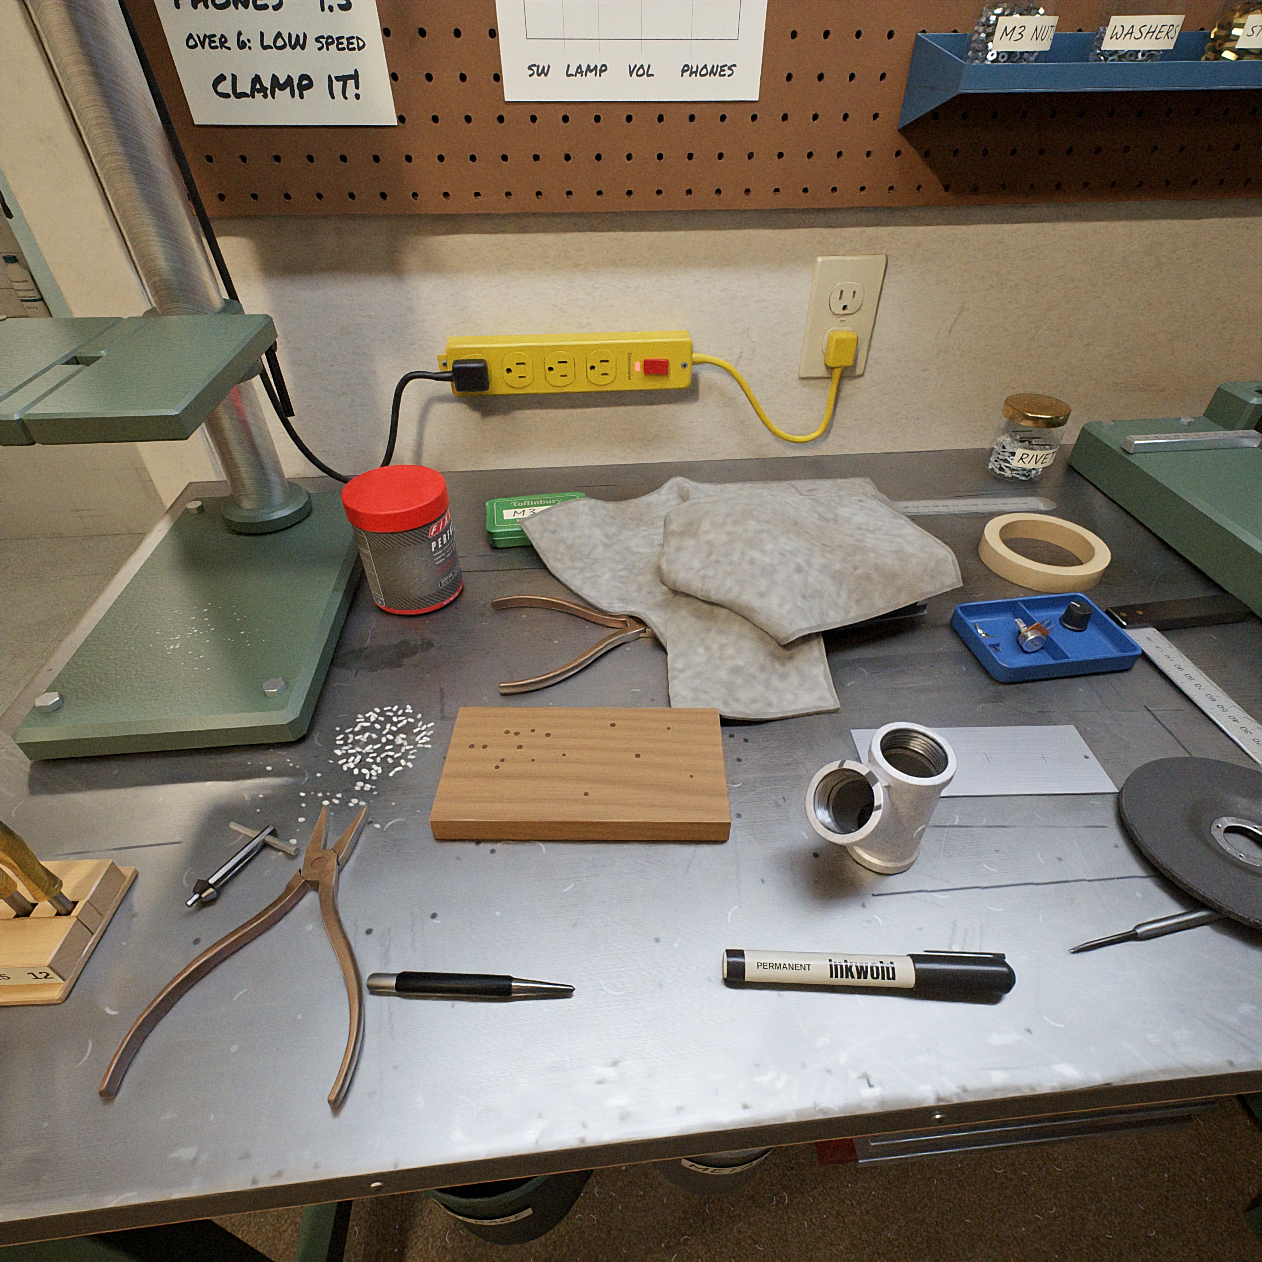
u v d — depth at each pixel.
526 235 0.638
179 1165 0.293
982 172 0.622
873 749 0.361
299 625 0.516
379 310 0.665
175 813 0.424
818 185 0.615
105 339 0.424
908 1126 0.325
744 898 0.383
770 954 0.346
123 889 0.382
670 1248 0.937
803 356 0.728
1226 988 0.349
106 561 2.150
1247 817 0.418
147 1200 0.284
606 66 0.549
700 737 0.446
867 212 0.654
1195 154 0.631
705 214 0.641
